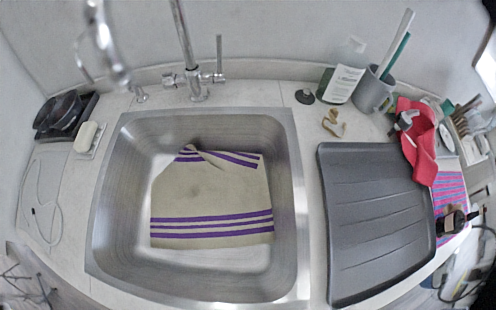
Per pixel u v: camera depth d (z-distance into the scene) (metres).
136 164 0.414
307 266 0.207
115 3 0.213
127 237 0.333
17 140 0.264
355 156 0.295
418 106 0.306
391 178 0.264
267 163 0.467
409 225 0.205
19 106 0.260
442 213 0.192
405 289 0.136
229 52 0.360
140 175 0.429
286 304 0.177
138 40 0.310
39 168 0.295
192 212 0.412
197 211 0.411
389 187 0.255
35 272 0.569
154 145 0.467
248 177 0.456
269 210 0.397
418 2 0.125
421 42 0.210
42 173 0.293
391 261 0.180
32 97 0.322
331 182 0.273
